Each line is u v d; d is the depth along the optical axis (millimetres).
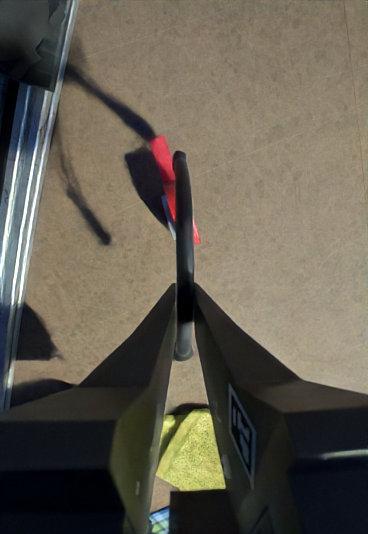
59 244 218
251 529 52
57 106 191
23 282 217
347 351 271
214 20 185
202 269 234
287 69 197
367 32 194
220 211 222
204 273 235
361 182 225
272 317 252
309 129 210
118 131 199
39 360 244
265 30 189
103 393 51
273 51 193
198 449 258
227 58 192
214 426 83
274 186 220
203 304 92
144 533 62
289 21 188
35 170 187
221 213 222
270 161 214
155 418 69
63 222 214
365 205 231
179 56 189
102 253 223
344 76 201
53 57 161
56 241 217
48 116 185
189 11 182
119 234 220
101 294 232
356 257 243
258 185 219
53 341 240
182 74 193
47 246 218
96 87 190
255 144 210
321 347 266
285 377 60
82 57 184
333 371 276
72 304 233
